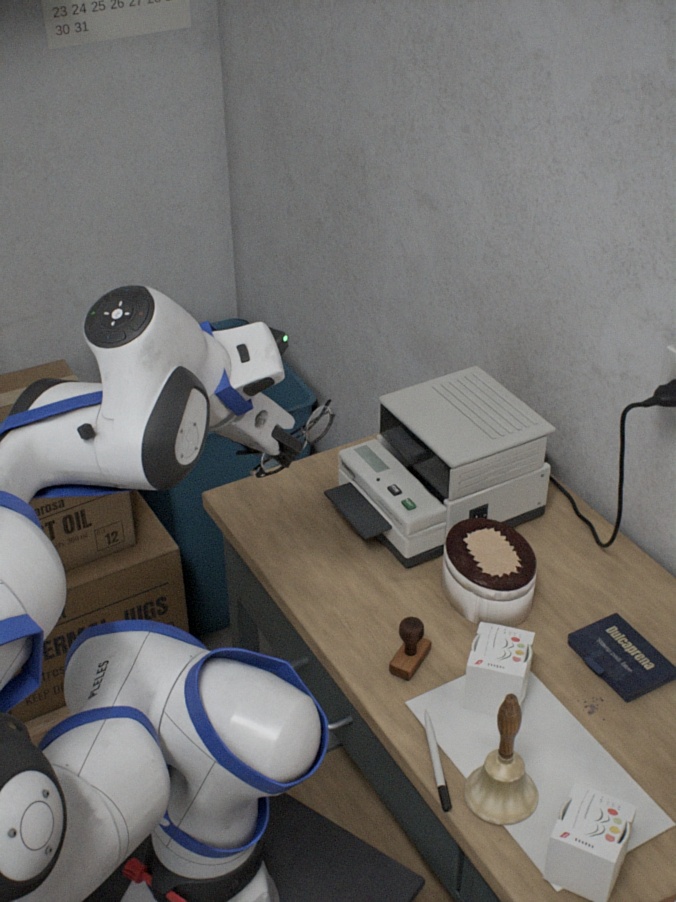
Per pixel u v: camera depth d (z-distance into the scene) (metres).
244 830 1.139
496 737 1.343
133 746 0.937
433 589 1.549
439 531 1.567
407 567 1.574
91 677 1.041
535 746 1.332
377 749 1.438
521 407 1.616
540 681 1.413
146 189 2.480
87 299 2.547
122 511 2.194
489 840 1.234
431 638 1.476
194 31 2.350
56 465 1.047
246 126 2.397
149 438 1.004
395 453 1.702
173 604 2.325
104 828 0.876
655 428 1.534
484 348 1.847
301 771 1.026
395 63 1.824
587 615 1.509
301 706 1.028
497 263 1.743
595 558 1.599
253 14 2.212
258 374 1.122
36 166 2.331
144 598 2.274
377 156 1.961
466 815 1.259
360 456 1.644
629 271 1.486
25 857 0.730
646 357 1.507
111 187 2.437
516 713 1.185
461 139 1.728
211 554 2.532
